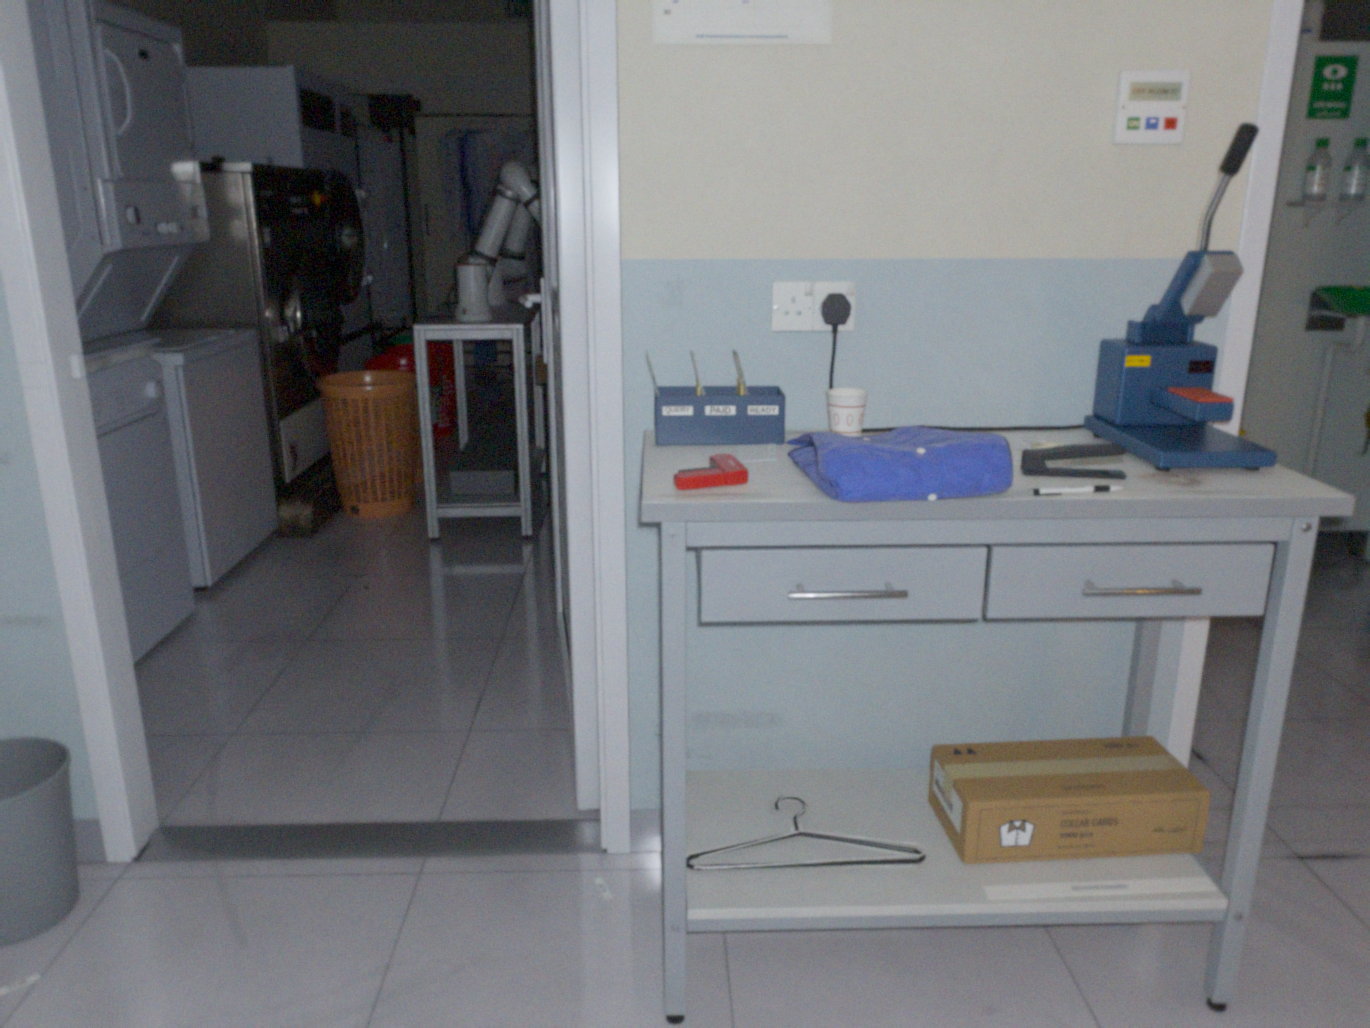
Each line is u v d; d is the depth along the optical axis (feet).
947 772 6.097
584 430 6.830
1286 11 5.815
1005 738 7.063
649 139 5.922
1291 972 6.094
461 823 7.515
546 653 10.405
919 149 5.981
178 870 7.025
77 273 10.919
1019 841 5.854
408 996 5.910
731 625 6.772
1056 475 5.216
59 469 6.333
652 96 5.859
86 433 6.598
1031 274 6.198
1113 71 5.894
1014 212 6.095
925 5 5.769
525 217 15.563
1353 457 12.712
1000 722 7.028
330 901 6.713
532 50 26.609
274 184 13.982
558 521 9.685
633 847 7.214
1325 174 11.470
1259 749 5.326
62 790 6.402
